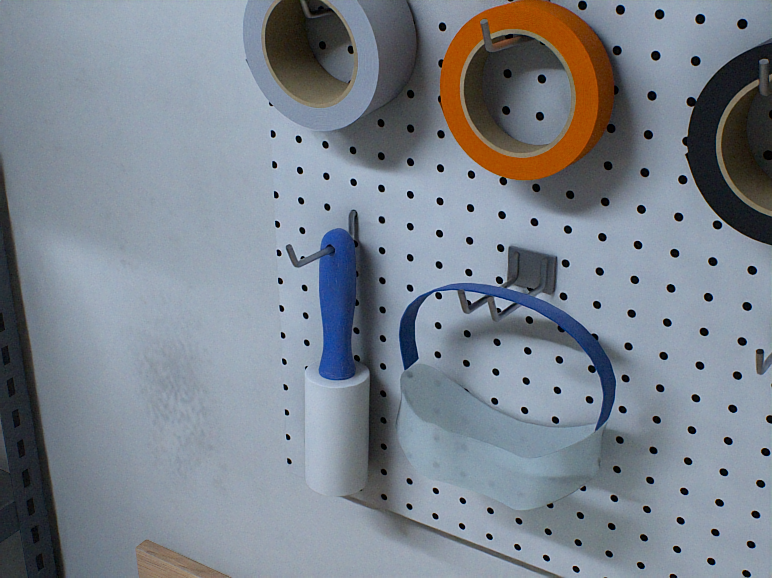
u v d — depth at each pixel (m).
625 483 0.846
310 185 0.907
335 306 0.891
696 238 0.746
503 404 0.881
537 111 0.775
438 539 1.003
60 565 1.358
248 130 0.951
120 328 1.136
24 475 1.262
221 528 1.164
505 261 0.833
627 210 0.765
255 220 0.984
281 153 0.911
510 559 0.965
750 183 0.670
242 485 1.122
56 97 1.065
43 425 1.271
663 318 0.780
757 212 0.654
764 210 0.651
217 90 0.954
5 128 1.121
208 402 1.104
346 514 1.056
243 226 0.994
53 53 1.045
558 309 0.777
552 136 0.776
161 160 1.019
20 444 1.247
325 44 0.850
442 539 1.000
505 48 0.707
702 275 0.753
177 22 0.950
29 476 1.270
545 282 0.815
